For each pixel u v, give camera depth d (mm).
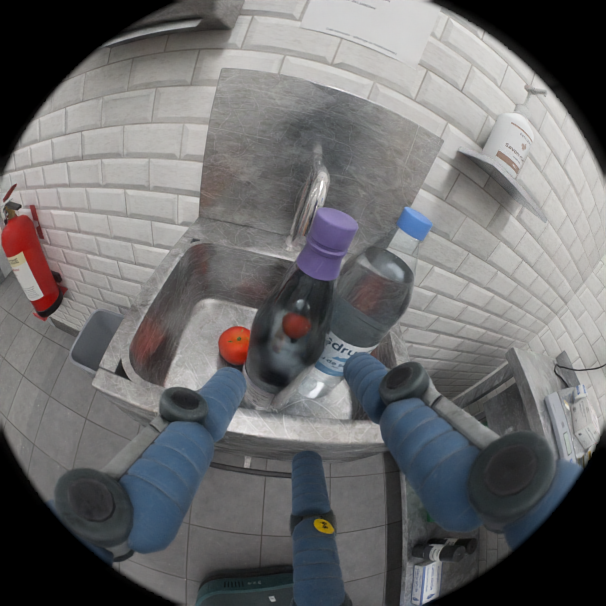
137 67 172
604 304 329
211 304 448
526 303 566
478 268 486
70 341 818
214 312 437
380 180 355
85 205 367
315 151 326
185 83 226
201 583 290
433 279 525
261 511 664
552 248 393
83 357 506
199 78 224
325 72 230
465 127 258
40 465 325
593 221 268
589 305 416
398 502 784
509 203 344
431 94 230
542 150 222
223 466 333
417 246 461
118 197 371
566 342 526
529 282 498
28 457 298
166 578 280
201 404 58
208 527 544
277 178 363
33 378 562
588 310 420
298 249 417
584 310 444
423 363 830
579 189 232
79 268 514
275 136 308
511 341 740
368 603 327
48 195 311
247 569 421
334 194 382
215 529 547
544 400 342
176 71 204
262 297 451
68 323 770
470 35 107
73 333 822
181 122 281
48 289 451
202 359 363
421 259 485
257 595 259
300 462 91
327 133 302
